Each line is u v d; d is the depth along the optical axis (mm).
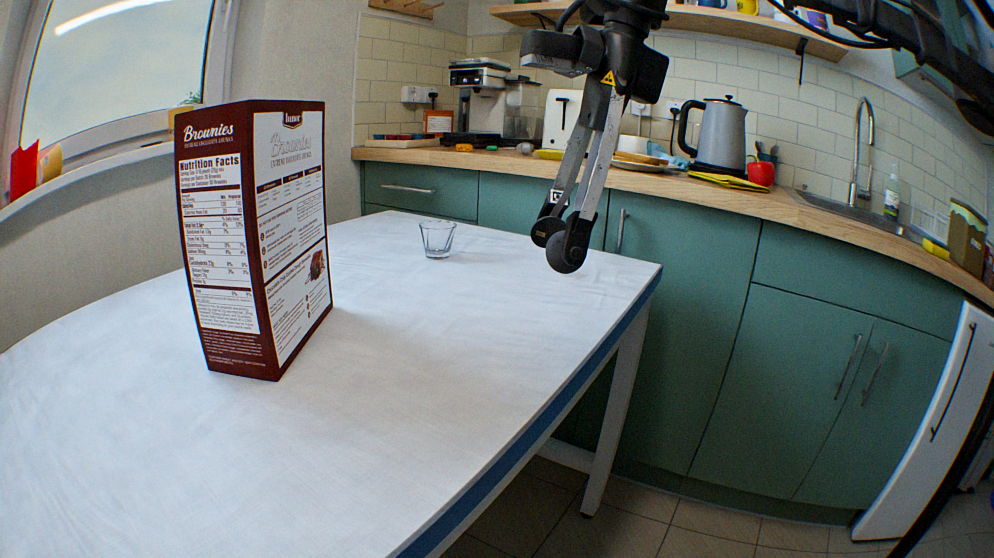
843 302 700
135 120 772
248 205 340
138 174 719
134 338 431
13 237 333
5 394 148
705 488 1063
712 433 953
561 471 1259
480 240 936
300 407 372
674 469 1036
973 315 384
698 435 976
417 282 692
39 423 183
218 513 229
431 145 1313
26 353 273
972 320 387
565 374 459
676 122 1303
